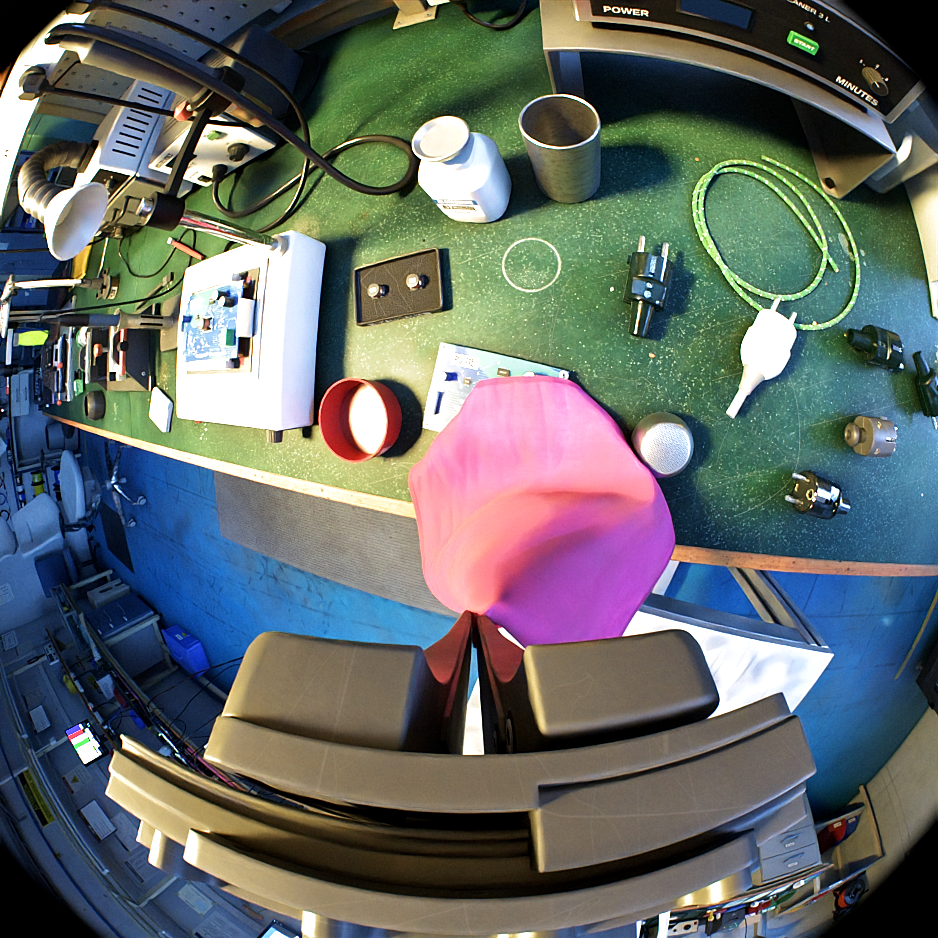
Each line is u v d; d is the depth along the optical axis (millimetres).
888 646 669
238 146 295
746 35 59
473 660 1291
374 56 269
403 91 273
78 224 201
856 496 207
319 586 1474
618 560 195
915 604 602
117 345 395
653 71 189
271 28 229
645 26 102
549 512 204
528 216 270
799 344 212
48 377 778
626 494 231
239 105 146
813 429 219
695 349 248
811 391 215
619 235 250
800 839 496
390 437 323
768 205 193
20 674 1228
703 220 218
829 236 174
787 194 181
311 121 313
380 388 318
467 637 101
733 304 229
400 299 315
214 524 1674
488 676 73
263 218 356
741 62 86
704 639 282
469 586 147
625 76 202
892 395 175
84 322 281
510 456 302
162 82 92
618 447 252
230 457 432
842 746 748
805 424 222
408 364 328
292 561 1497
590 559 182
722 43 85
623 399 275
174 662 2437
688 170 213
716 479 259
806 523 232
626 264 253
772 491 242
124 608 2101
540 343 289
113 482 1901
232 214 362
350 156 307
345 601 1439
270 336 300
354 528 1345
